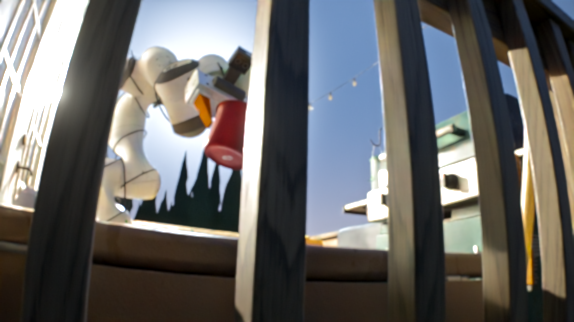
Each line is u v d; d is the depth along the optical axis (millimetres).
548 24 549
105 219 1038
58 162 189
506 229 332
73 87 203
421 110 318
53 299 168
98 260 311
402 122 315
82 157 195
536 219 1124
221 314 335
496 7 519
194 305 327
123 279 308
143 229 335
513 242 330
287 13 285
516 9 484
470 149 1182
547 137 421
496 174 354
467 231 1111
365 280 424
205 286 336
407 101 315
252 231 233
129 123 1170
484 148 373
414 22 352
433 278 274
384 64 351
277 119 254
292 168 249
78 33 212
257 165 245
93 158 198
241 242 248
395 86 331
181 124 902
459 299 461
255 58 290
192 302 327
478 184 373
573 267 375
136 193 1116
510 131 376
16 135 1529
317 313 374
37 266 170
